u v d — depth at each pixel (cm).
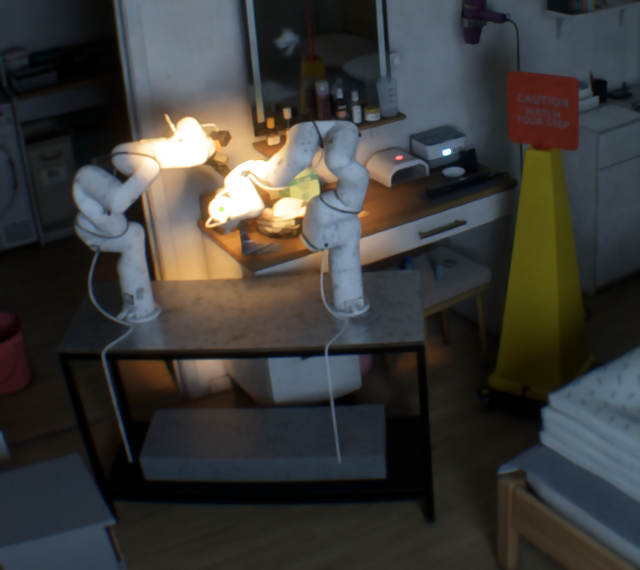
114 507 290.3
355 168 257.0
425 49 390.1
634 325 401.6
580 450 241.3
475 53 404.9
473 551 276.5
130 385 374.9
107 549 196.3
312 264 325.9
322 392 341.0
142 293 282.9
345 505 301.8
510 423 342.0
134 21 319.4
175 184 341.8
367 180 264.0
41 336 412.6
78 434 340.5
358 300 284.3
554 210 321.7
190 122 288.6
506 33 411.9
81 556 192.9
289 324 280.3
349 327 277.2
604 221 416.3
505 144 426.1
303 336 273.4
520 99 322.6
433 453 327.6
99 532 194.3
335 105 363.4
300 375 333.7
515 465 253.0
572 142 316.8
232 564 273.1
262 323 281.3
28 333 415.0
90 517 195.7
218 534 287.4
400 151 383.2
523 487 262.7
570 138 317.1
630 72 461.4
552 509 247.4
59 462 215.6
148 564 271.1
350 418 310.6
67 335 275.7
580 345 346.3
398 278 305.1
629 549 220.4
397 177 377.5
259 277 310.0
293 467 291.4
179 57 331.9
